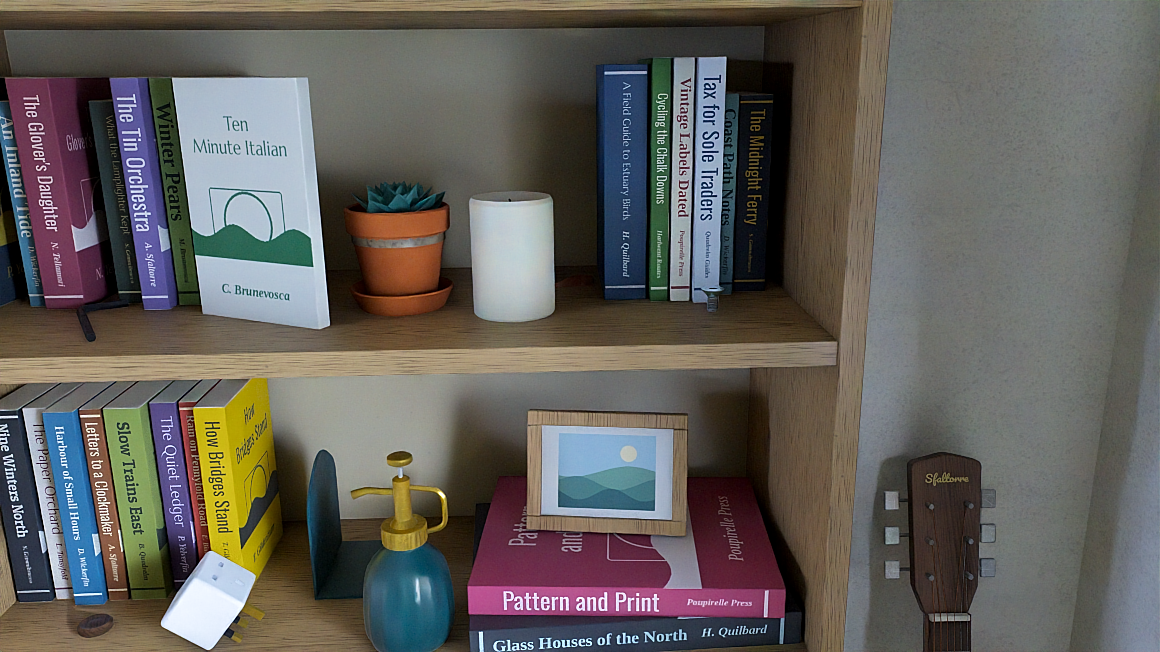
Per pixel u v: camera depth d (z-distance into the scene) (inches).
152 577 35.12
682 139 31.06
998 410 42.32
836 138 27.49
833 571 29.55
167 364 27.10
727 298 32.88
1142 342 39.66
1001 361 41.68
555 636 31.26
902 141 38.86
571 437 34.95
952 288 40.68
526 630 31.10
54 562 35.08
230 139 29.01
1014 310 41.05
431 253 31.01
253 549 36.18
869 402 42.00
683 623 31.56
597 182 36.36
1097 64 38.30
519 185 37.70
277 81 27.65
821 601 30.04
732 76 36.83
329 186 37.45
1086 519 43.98
